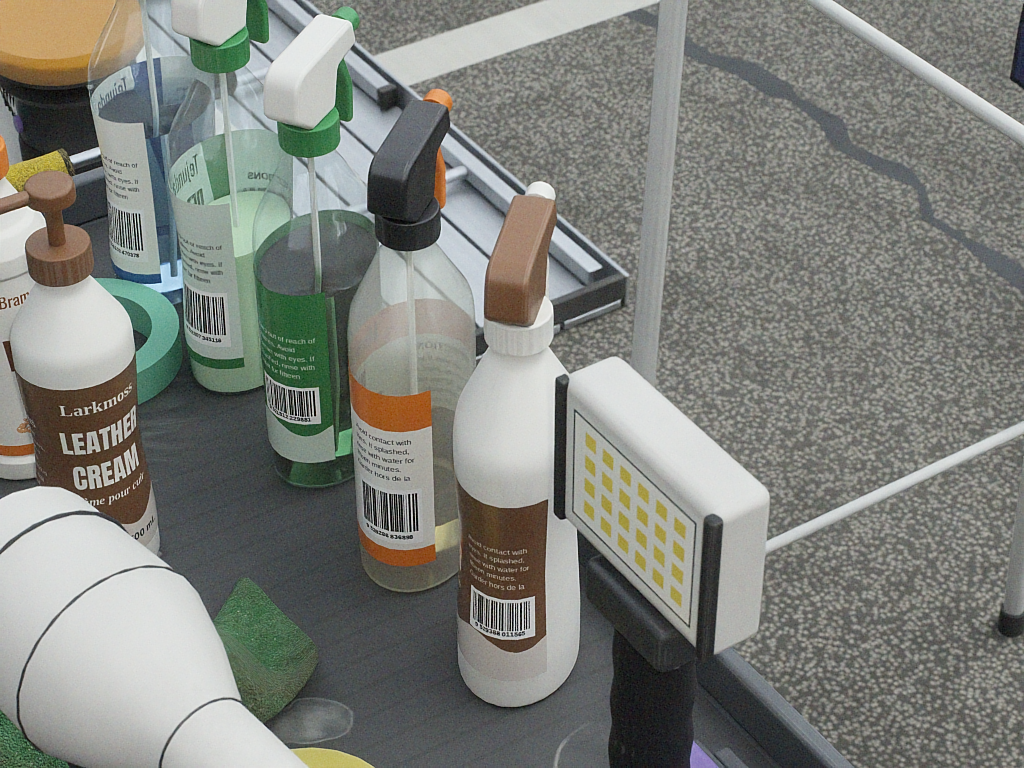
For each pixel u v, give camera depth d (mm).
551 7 3624
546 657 1235
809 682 2498
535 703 1255
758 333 2976
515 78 3461
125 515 1300
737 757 1142
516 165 3279
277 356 1331
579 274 3029
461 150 3228
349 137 3310
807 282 3062
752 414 2850
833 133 3343
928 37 3554
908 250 3118
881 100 3413
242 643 1277
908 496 2732
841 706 2470
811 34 3561
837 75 3467
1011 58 3505
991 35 3558
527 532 1174
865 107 3398
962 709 2467
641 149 3311
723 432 2823
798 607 2587
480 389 1152
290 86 1233
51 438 1261
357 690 1263
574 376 984
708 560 926
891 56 1607
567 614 1237
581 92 3431
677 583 960
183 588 971
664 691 1032
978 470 2768
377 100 3362
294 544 1353
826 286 3055
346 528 1364
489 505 1162
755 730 1228
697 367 2922
